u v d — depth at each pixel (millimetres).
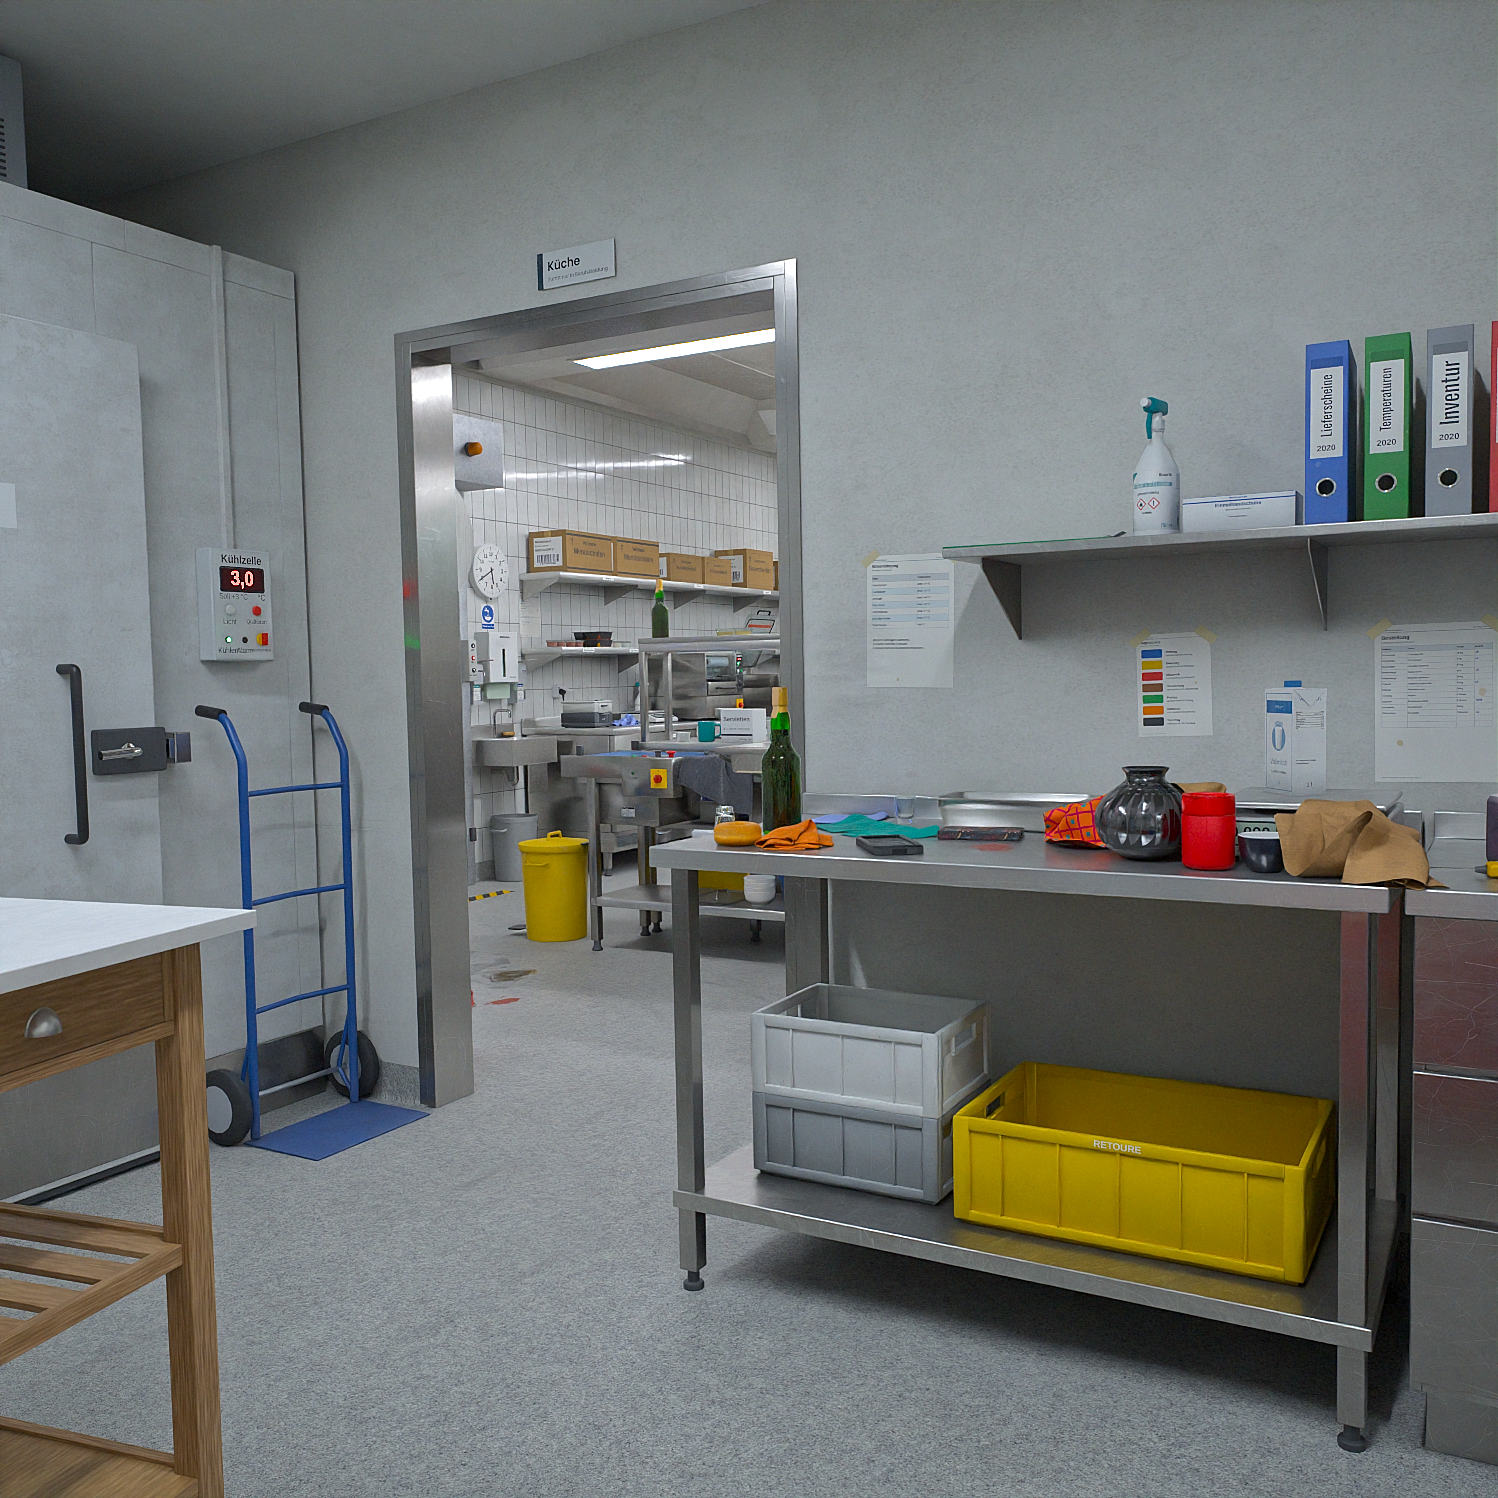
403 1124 3727
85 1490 1740
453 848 3921
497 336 3594
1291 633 2681
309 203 3905
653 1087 4036
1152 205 2760
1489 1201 1969
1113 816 2293
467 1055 3985
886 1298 2648
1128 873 2188
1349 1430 2110
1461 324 2504
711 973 5565
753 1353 2443
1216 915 2785
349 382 3872
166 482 3567
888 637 3103
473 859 8089
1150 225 2764
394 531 3823
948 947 3079
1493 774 2523
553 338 3612
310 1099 3983
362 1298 2691
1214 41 2683
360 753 3941
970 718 3019
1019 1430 2180
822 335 3138
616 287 3408
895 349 3052
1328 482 2440
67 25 3204
